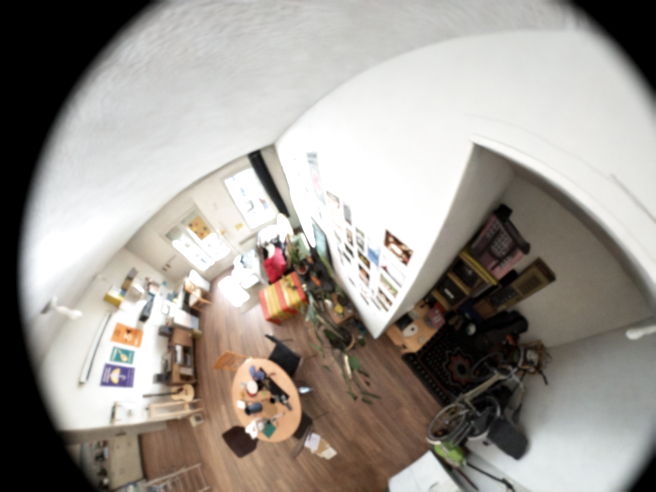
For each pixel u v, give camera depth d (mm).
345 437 1099
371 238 598
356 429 1186
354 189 497
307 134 524
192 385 1021
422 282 731
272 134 757
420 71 70
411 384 1582
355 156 369
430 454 769
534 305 1113
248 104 141
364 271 891
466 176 174
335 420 1266
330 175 595
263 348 1848
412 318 1619
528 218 891
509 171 448
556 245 650
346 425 1223
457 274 1179
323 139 443
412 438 1038
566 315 609
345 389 1574
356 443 1039
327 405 1407
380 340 2027
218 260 2607
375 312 1174
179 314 1384
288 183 2205
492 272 815
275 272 2152
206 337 1743
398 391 1534
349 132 310
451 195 208
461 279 1159
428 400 1392
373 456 894
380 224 485
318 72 104
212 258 2413
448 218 262
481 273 877
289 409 867
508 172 445
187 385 862
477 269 901
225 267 2875
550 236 695
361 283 1099
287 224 2682
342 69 105
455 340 1913
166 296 1342
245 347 1803
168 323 1104
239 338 1884
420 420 1209
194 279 2006
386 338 2042
